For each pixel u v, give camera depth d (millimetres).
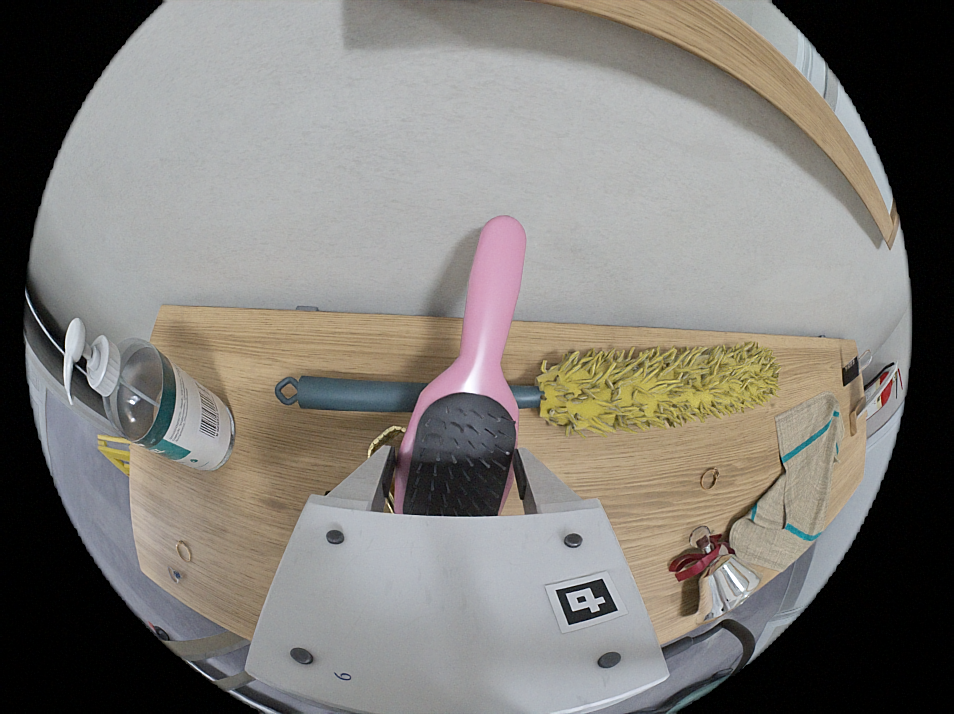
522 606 75
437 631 66
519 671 51
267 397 273
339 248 271
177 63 97
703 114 147
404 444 191
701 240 245
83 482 613
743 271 273
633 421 252
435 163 203
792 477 244
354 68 142
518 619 70
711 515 241
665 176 197
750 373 272
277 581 73
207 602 160
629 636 56
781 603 553
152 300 331
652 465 267
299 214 236
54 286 258
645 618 61
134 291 310
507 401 199
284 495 236
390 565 90
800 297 299
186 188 194
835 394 305
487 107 168
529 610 73
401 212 239
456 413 189
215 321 301
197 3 59
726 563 179
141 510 188
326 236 258
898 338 320
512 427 195
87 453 722
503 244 205
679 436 280
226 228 240
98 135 100
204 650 187
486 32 127
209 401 220
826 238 201
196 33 84
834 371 326
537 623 68
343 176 209
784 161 152
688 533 234
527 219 244
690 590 202
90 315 368
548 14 114
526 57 139
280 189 213
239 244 259
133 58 61
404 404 247
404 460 188
